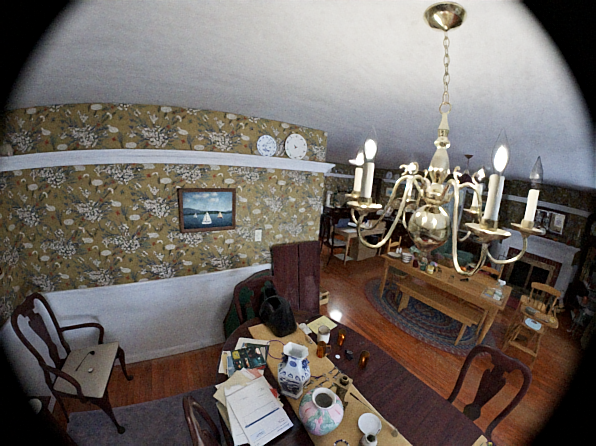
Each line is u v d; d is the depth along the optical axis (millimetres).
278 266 2222
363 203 448
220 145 1733
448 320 2706
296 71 919
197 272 1893
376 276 4126
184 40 634
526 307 1621
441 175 494
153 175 1513
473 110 989
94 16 380
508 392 1411
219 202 1834
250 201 2006
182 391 1541
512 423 1089
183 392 1535
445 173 490
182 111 1502
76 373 991
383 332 2521
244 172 1905
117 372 1538
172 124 1490
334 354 1269
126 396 1343
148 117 1382
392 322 2710
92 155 1196
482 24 376
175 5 440
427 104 1085
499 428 1095
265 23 568
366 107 1333
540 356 1723
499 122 1031
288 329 1397
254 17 536
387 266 3173
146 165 1467
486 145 1642
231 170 1838
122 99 1175
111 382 1417
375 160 4769
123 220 1463
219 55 771
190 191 1674
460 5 342
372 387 1024
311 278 2470
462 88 787
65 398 1081
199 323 2017
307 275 2435
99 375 1057
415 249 3388
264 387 942
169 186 1599
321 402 875
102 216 1368
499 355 853
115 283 1516
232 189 1854
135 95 1141
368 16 490
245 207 1994
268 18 542
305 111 1576
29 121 889
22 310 793
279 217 2216
